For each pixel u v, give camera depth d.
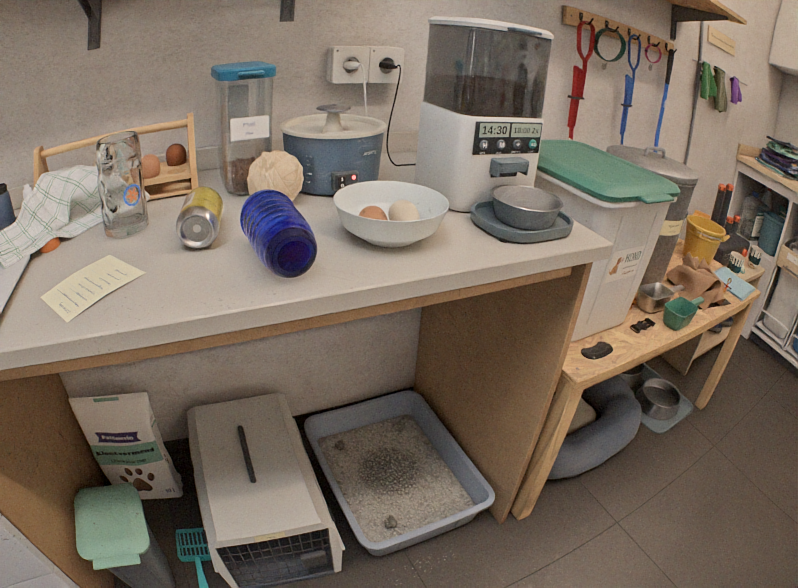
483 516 1.254
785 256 1.801
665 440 1.511
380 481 1.276
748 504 1.170
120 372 1.116
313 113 1.053
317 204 0.832
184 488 1.217
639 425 1.587
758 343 2.056
